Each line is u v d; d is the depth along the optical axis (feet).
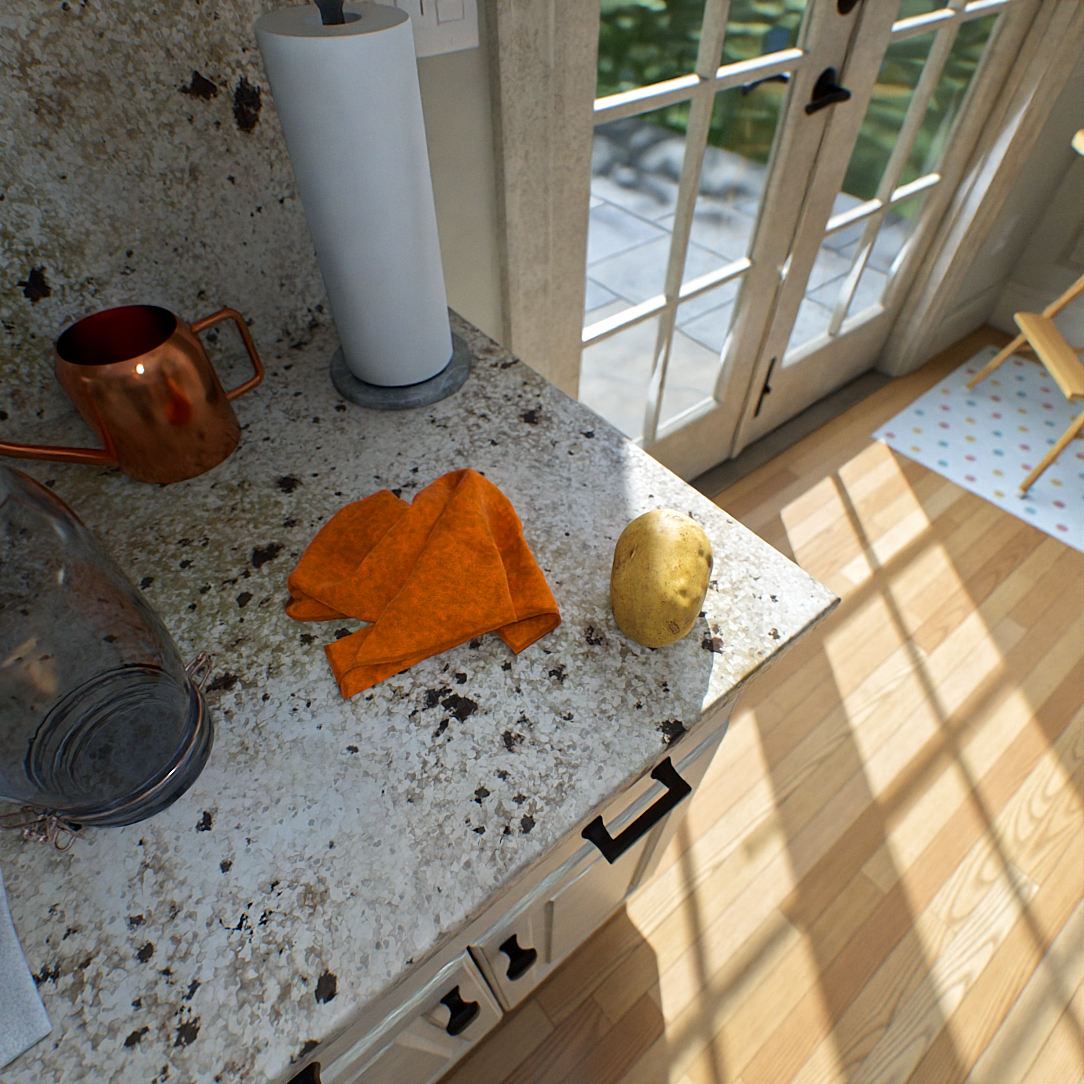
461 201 2.597
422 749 1.359
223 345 2.280
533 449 1.978
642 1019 3.494
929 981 3.604
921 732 4.557
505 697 1.437
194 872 1.205
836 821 4.165
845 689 4.776
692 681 1.462
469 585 1.558
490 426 2.050
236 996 1.080
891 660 4.935
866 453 6.478
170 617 1.577
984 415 6.859
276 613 1.585
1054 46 4.977
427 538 1.611
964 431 6.688
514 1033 3.456
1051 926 3.778
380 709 1.418
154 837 1.245
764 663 1.504
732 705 1.881
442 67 2.242
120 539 1.742
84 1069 1.019
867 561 5.570
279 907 1.167
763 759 4.432
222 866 1.211
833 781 4.333
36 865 1.213
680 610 1.382
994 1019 3.492
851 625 5.143
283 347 2.344
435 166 2.441
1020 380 7.265
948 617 5.191
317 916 1.157
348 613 1.530
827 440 6.609
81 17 1.580
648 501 1.833
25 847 1.234
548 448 1.981
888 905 3.850
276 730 1.387
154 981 1.094
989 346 7.711
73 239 1.833
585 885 2.238
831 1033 3.454
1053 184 6.749
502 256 2.854
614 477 1.897
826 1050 3.407
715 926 3.780
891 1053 3.399
